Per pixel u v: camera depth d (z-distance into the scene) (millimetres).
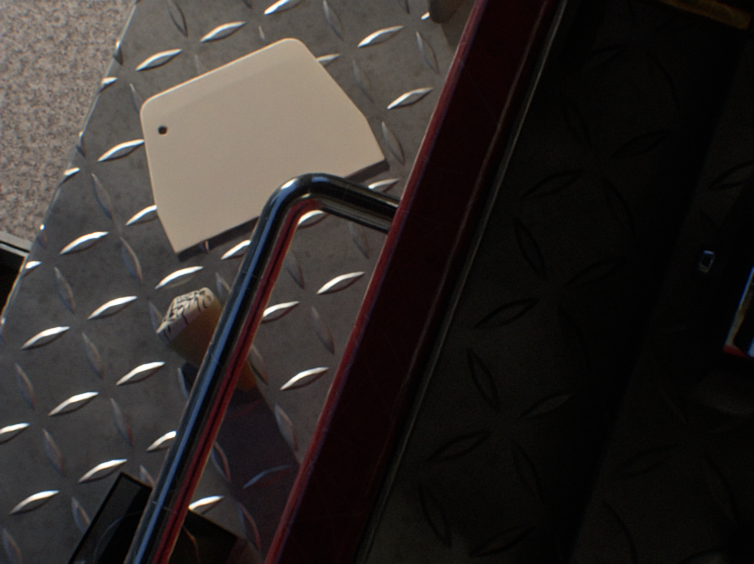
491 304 699
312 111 982
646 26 723
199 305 925
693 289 640
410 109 985
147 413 951
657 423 630
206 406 454
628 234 705
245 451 947
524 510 683
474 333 697
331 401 416
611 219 706
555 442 688
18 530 938
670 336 636
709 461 627
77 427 949
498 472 686
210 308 929
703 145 713
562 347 696
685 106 716
